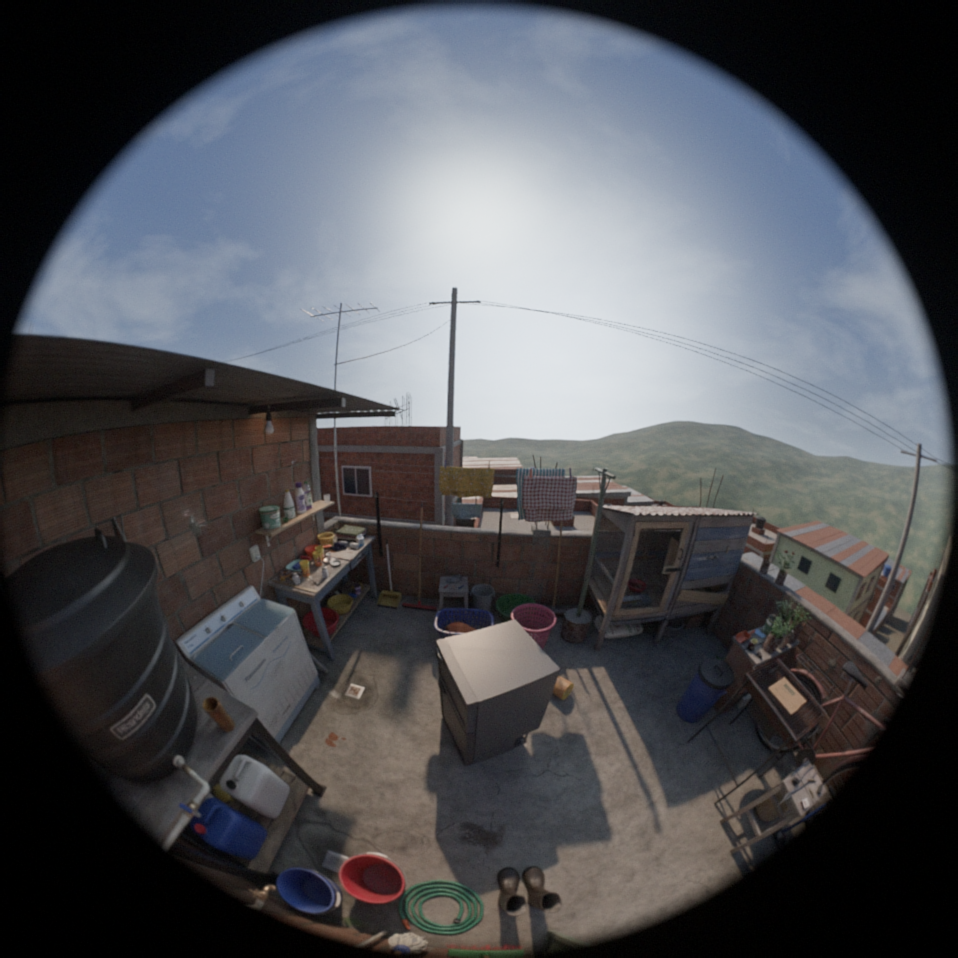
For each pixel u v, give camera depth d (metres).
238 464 1.536
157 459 0.872
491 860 0.487
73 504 0.332
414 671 1.996
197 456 1.173
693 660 1.790
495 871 0.410
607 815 0.672
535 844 0.572
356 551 2.526
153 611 0.413
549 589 2.953
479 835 0.659
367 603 2.896
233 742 0.446
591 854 0.428
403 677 1.915
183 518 1.064
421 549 2.981
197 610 1.071
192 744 0.328
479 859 0.496
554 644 2.350
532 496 2.026
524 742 1.300
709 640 1.978
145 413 0.757
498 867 0.437
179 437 1.017
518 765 1.154
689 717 1.170
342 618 2.369
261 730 0.618
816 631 0.788
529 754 1.234
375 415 2.454
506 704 1.079
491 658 1.271
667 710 1.355
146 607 0.375
